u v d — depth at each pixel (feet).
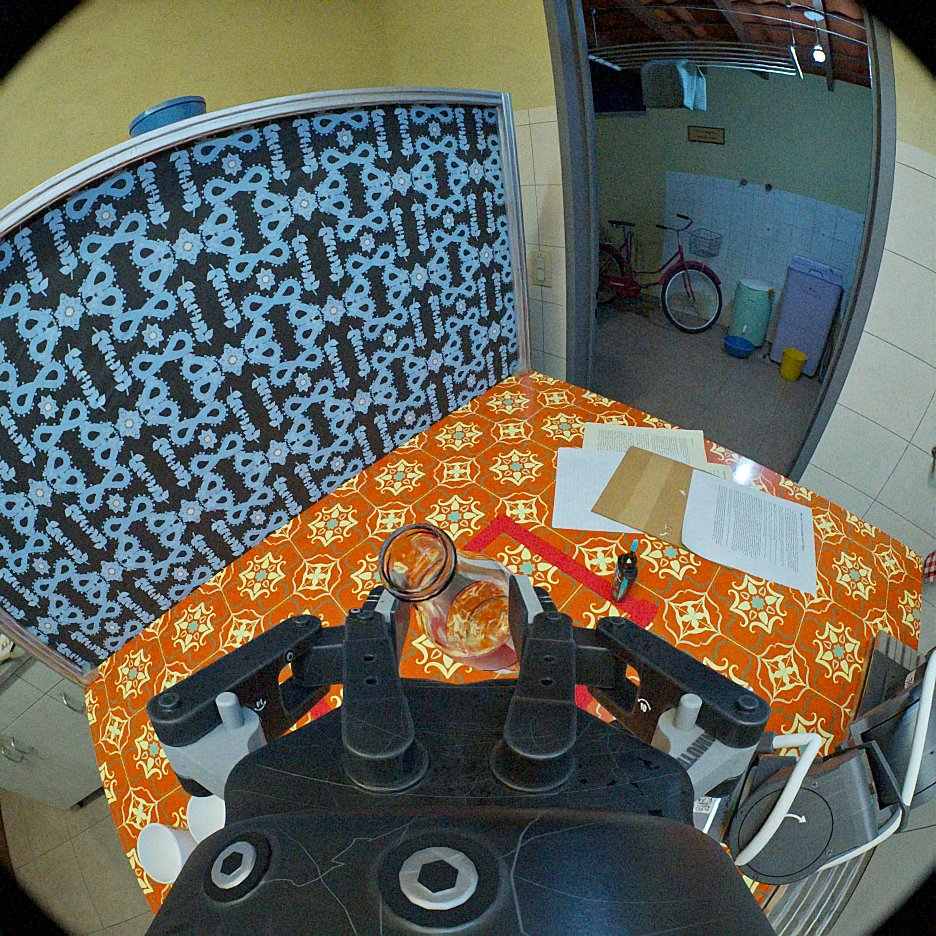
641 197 10.358
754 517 2.009
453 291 2.642
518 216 2.613
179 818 1.062
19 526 1.123
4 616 1.062
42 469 1.178
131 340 1.347
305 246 1.779
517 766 0.165
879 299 1.563
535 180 3.191
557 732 0.177
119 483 1.546
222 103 2.339
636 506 2.214
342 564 2.190
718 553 1.877
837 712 1.083
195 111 1.285
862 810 0.217
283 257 1.726
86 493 1.410
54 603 1.360
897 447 1.891
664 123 8.028
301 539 2.369
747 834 0.332
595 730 0.207
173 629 1.902
